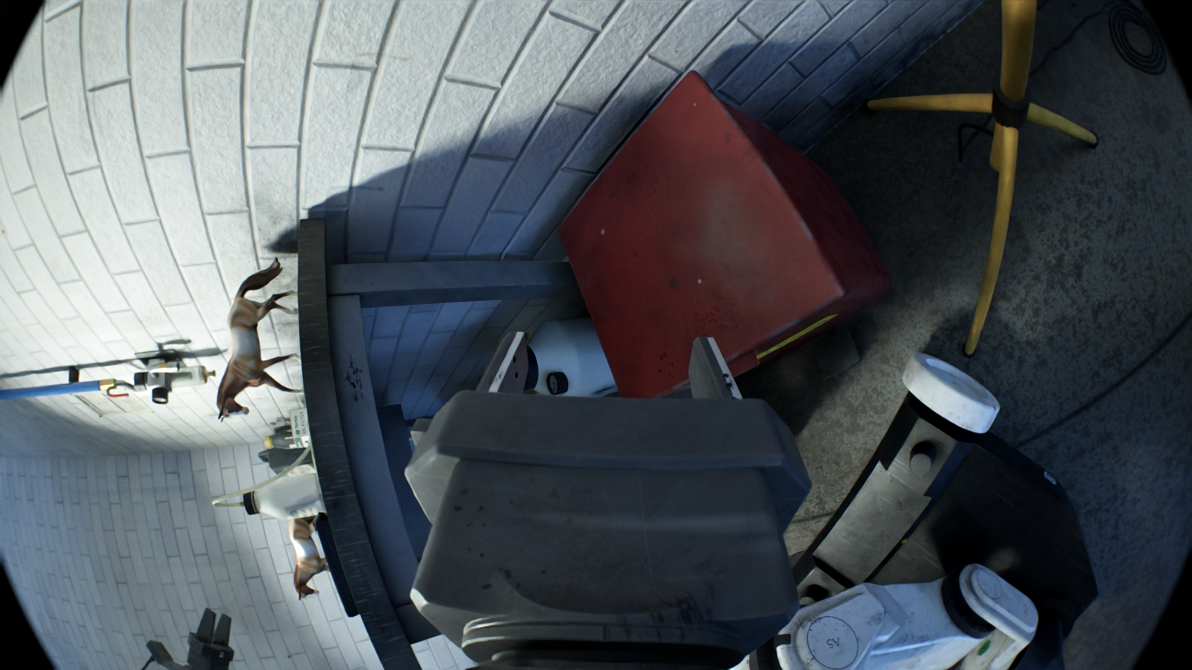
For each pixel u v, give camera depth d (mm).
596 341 846
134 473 740
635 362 547
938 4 354
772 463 92
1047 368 381
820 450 788
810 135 695
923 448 437
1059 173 314
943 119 496
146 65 136
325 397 374
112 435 585
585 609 58
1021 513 317
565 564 71
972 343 483
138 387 439
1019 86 145
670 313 492
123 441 653
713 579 67
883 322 667
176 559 730
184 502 868
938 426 440
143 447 765
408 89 360
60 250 162
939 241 555
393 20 276
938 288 567
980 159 454
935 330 578
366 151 410
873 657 271
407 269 558
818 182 548
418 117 402
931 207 558
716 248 431
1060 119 191
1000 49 338
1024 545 297
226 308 513
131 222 255
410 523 934
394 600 352
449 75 367
